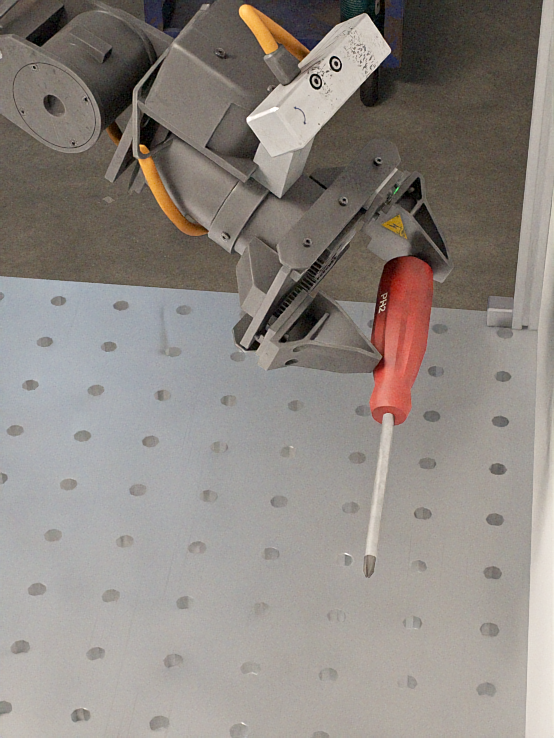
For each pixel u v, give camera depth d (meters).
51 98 1.031
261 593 1.241
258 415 1.371
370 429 1.359
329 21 3.145
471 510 1.296
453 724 1.158
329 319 1.005
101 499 1.308
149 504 1.304
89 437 1.364
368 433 1.356
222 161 0.995
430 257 1.053
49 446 1.348
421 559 1.262
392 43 3.015
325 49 0.949
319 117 0.930
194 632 1.216
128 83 1.038
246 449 1.344
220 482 1.319
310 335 0.992
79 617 1.227
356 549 1.270
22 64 1.020
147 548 1.272
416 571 1.270
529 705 1.125
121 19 1.044
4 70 1.030
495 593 1.239
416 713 1.165
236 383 1.398
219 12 0.987
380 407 0.995
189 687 1.182
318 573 1.254
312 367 1.010
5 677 1.190
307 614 1.227
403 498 1.306
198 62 0.961
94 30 1.033
